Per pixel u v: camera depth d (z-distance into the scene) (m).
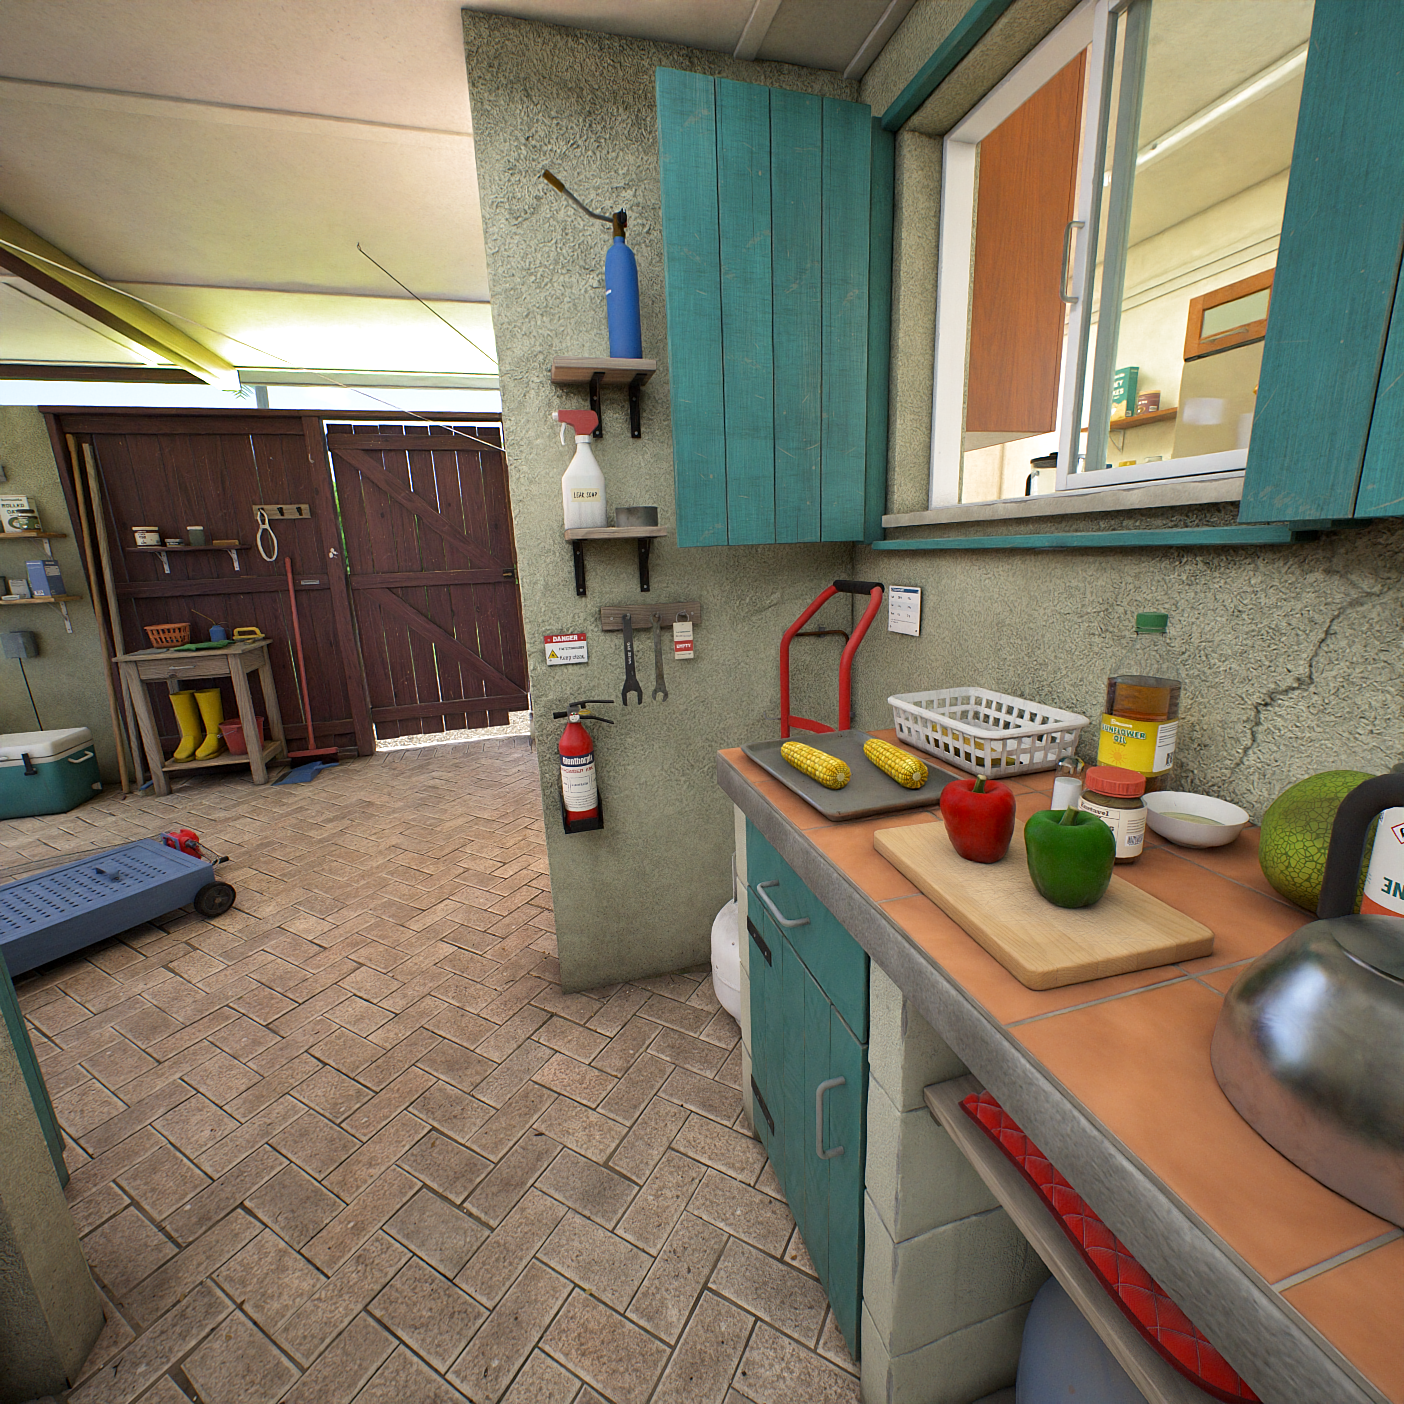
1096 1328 0.536
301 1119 1.491
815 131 1.364
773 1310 1.084
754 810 1.079
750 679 1.831
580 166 1.450
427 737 4.674
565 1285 1.132
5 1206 0.934
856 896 0.750
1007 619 1.278
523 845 2.856
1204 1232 0.371
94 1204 1.310
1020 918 0.633
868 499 1.630
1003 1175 0.651
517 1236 1.217
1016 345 1.648
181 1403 0.993
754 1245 1.190
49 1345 0.993
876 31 1.422
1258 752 0.859
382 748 4.420
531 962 2.034
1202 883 0.725
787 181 1.368
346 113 1.633
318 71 1.490
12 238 2.038
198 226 2.146
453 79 1.532
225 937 2.237
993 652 1.325
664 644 1.744
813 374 1.473
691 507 1.451
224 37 1.384
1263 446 0.695
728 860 1.935
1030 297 1.630
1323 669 0.778
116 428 3.594
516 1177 1.332
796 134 1.354
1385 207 0.574
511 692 4.538
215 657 3.582
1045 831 0.635
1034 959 0.571
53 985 2.020
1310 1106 0.389
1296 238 0.648
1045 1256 0.587
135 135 1.685
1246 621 0.857
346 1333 1.075
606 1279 1.139
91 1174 1.375
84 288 2.375
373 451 4.000
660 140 1.280
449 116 1.659
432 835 2.996
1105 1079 0.469
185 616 3.904
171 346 2.969
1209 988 0.560
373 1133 1.452
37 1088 1.302
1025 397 1.686
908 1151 0.781
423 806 3.355
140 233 2.176
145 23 1.341
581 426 1.474
